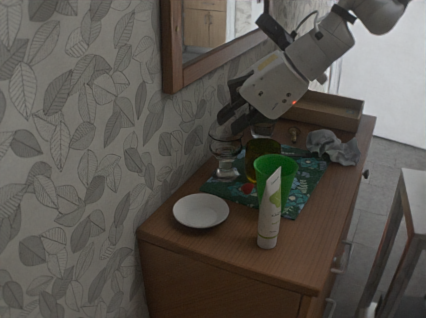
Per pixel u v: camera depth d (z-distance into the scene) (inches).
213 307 30.70
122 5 23.10
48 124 20.10
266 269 26.92
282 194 30.31
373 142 117.46
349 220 50.41
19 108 18.01
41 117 19.52
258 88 27.86
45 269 21.90
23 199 19.46
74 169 22.80
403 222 83.87
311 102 52.57
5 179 18.07
